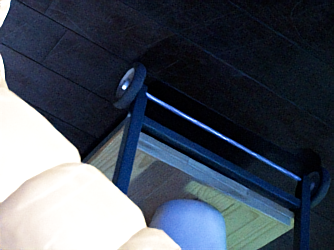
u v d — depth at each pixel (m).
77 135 1.694
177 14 1.384
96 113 1.627
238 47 1.419
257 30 1.380
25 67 1.556
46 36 1.480
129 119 1.417
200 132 1.618
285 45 1.395
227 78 1.485
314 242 1.860
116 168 1.344
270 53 1.417
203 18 1.381
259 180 1.519
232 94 1.516
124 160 1.344
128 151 1.361
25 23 1.463
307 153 1.612
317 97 1.482
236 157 1.661
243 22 1.372
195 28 1.402
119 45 1.466
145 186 1.544
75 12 1.421
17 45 1.512
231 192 1.491
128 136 1.381
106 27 1.437
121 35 1.446
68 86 1.578
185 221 1.501
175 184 1.523
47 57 1.523
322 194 1.569
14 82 1.596
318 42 1.376
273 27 1.368
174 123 1.610
